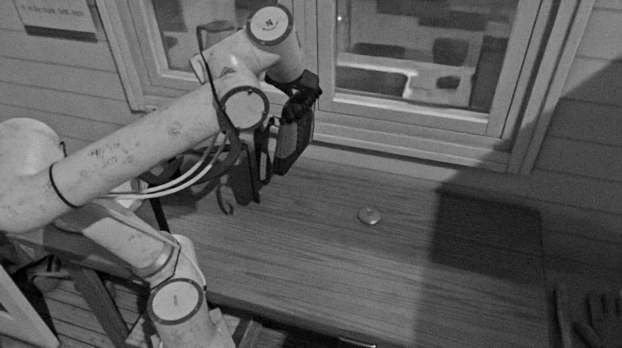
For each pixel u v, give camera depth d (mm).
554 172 1274
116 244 923
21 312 1805
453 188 1422
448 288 1143
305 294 1142
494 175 1343
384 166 1452
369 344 1137
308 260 1224
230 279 1183
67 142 1896
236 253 1249
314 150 1500
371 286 1155
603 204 1290
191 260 1040
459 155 1324
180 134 668
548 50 1061
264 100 674
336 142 1427
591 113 1135
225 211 1374
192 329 940
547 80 1106
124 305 2174
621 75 1055
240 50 737
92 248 1276
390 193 1415
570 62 1056
